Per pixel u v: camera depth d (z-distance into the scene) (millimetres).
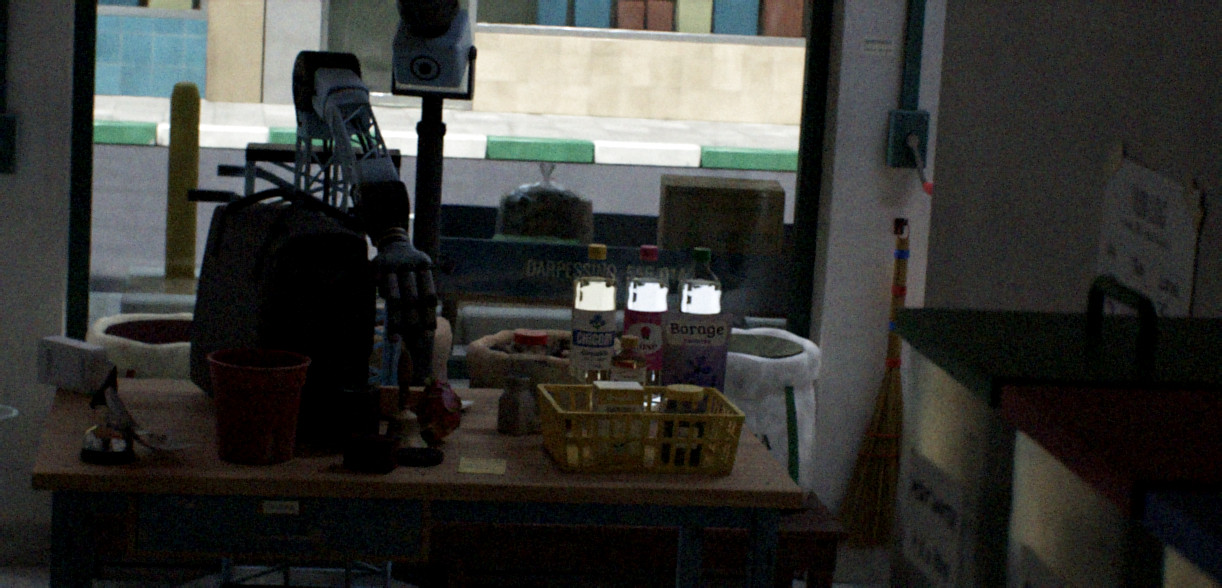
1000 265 2430
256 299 4548
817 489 6924
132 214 12596
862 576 6964
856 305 6857
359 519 4342
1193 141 1961
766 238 7756
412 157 15350
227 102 17713
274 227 4555
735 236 7753
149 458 4386
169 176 9977
